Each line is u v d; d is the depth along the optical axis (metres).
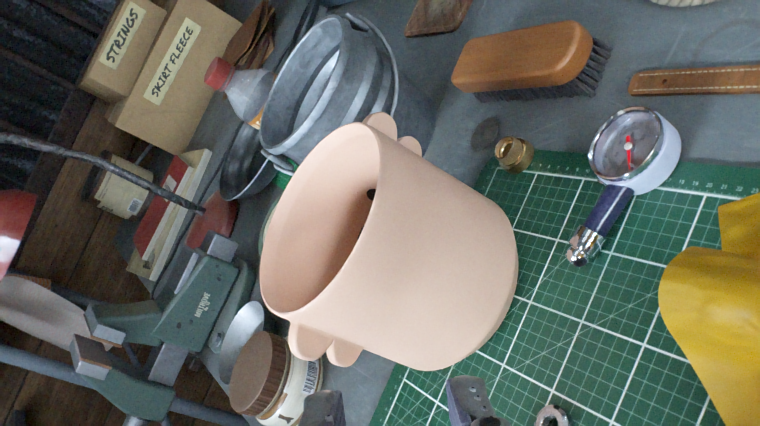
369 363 0.615
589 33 0.510
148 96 1.446
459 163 0.627
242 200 1.072
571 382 0.426
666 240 0.411
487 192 0.571
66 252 1.734
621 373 0.400
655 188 0.434
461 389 0.216
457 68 0.615
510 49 0.559
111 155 1.540
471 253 0.451
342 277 0.408
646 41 0.496
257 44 1.308
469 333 0.465
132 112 1.439
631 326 0.407
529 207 0.522
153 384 0.881
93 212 1.751
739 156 0.397
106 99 1.550
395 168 0.427
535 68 0.521
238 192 1.043
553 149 0.531
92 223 1.754
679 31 0.474
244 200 1.064
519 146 0.536
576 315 0.444
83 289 1.768
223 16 1.482
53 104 1.739
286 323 0.779
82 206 1.735
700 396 0.355
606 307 0.427
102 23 1.761
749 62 0.416
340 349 0.468
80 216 1.736
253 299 0.882
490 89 0.586
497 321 0.474
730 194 0.388
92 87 1.480
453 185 0.470
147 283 1.322
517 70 0.539
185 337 0.887
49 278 1.723
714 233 0.387
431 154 0.673
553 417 0.424
